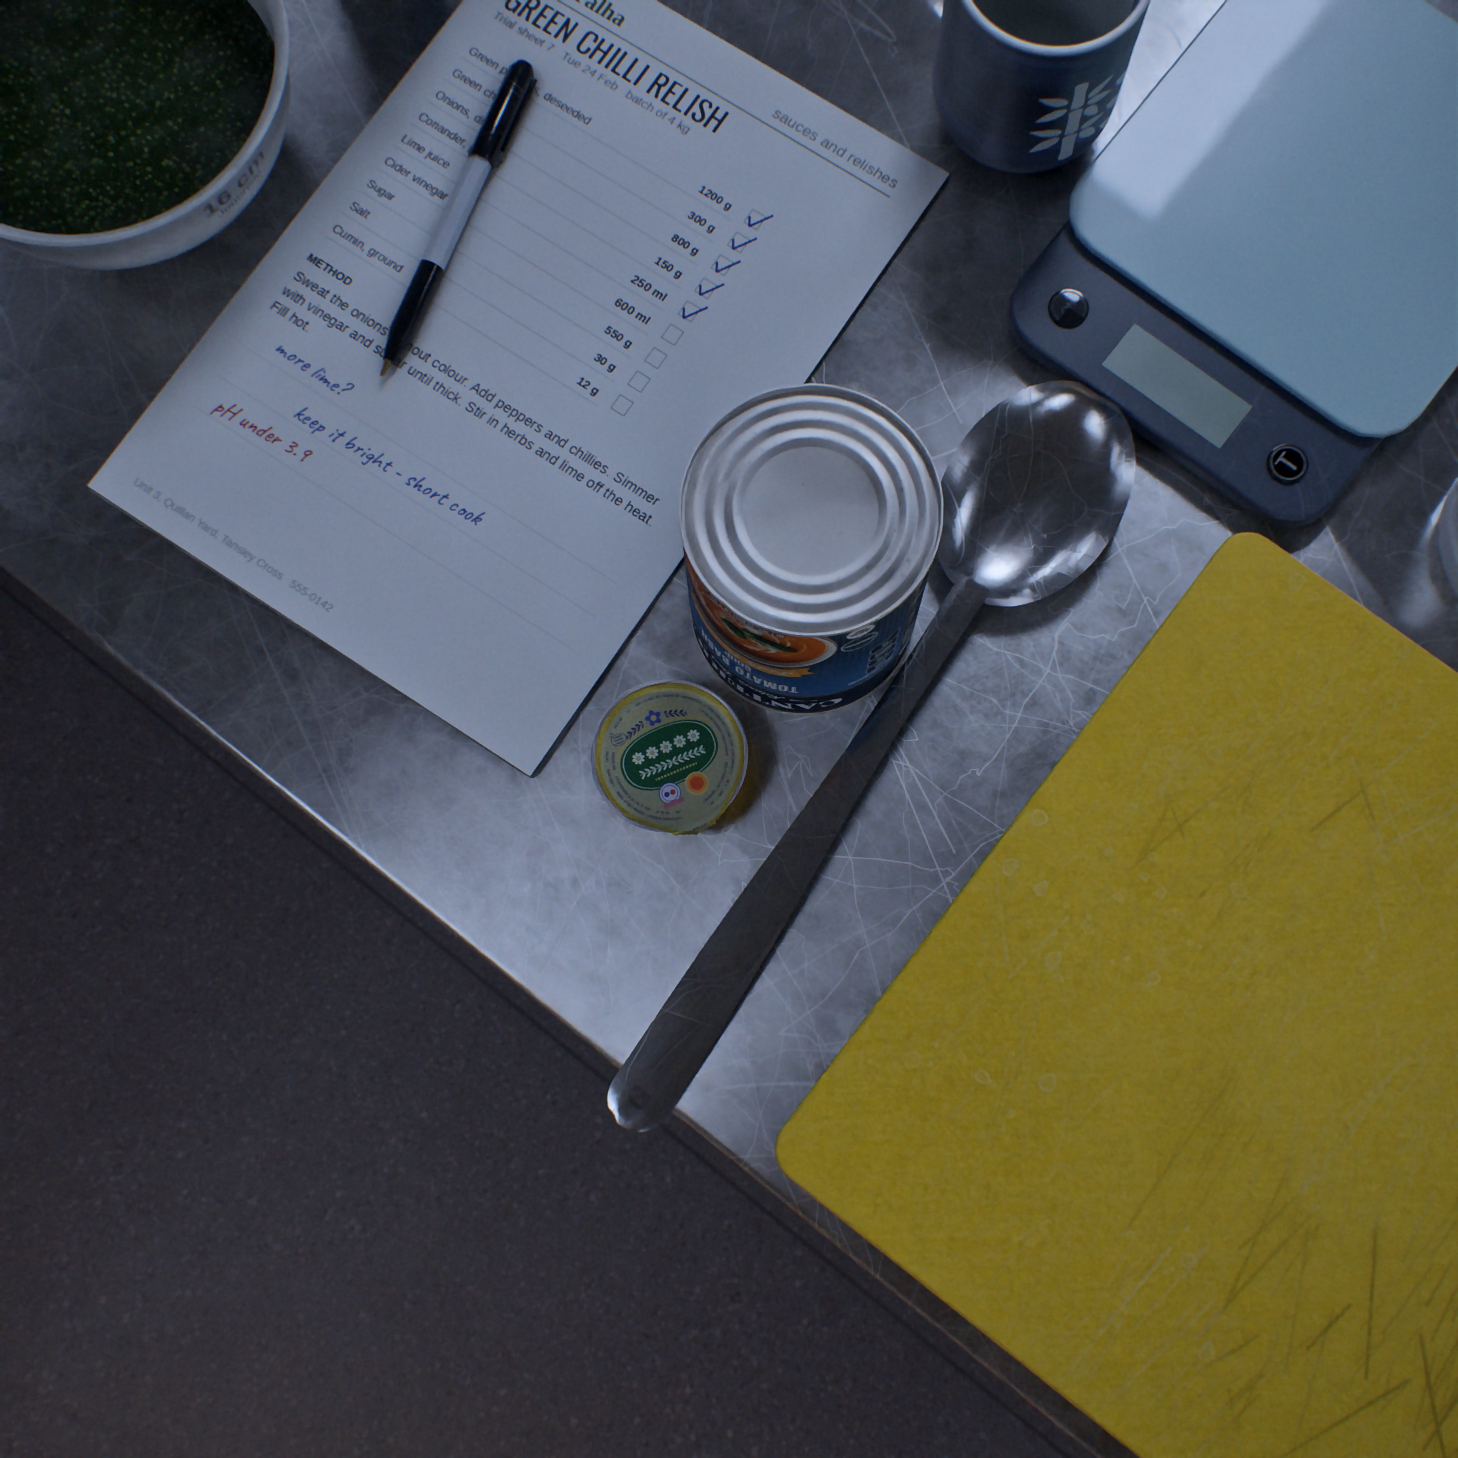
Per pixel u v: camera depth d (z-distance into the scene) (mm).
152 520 756
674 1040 709
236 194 736
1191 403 755
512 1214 1571
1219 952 708
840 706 738
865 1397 1539
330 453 763
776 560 640
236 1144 1584
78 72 763
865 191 788
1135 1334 678
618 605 748
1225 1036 701
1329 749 726
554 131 794
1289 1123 694
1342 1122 694
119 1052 1601
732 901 725
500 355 772
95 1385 1542
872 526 643
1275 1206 688
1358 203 769
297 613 748
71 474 764
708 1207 1572
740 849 730
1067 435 757
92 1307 1555
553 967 719
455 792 735
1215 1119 695
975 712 742
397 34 808
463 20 806
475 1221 1570
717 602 641
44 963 1618
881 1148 693
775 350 772
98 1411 1537
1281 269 762
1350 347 755
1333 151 774
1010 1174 690
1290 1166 691
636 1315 1553
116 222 748
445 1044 1602
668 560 752
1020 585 746
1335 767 724
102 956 1619
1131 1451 680
